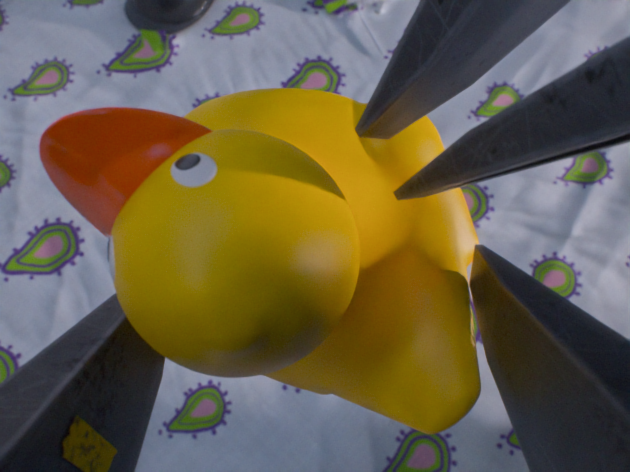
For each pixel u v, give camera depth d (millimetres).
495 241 384
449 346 96
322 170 78
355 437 344
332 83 427
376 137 84
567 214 389
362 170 99
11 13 454
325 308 69
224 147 70
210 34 444
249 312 61
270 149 72
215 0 454
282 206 65
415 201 102
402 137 100
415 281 101
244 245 61
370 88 425
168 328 63
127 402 84
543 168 401
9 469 58
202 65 434
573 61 429
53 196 401
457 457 339
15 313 373
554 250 381
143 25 432
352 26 444
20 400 65
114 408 80
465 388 93
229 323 60
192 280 60
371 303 103
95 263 384
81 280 380
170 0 418
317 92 105
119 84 430
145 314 64
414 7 448
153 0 417
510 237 384
